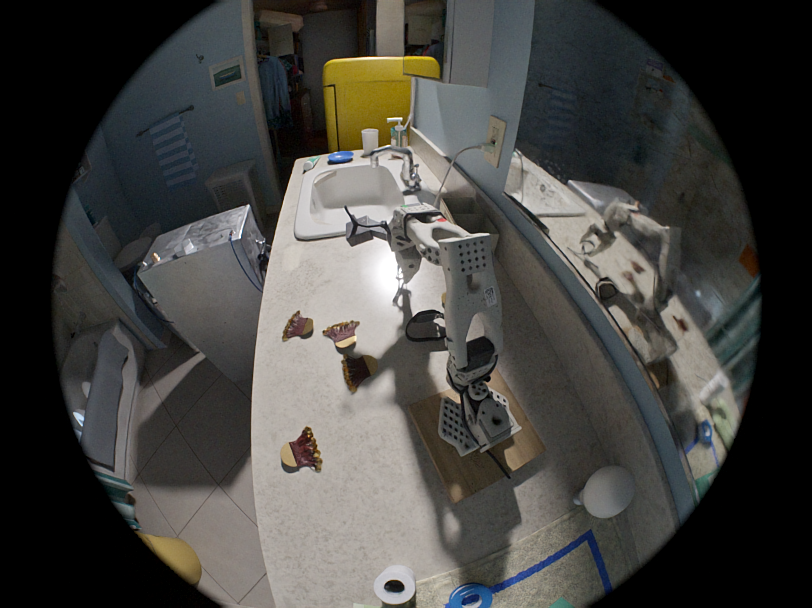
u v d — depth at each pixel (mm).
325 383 416
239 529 772
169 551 470
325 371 430
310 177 907
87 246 680
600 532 233
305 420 373
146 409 1064
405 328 490
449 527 276
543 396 400
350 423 374
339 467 330
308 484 310
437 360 448
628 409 281
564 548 230
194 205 2038
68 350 819
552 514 273
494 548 251
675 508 161
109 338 922
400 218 370
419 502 301
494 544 255
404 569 211
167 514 704
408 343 470
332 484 313
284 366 432
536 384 415
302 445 345
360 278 573
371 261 609
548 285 449
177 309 813
